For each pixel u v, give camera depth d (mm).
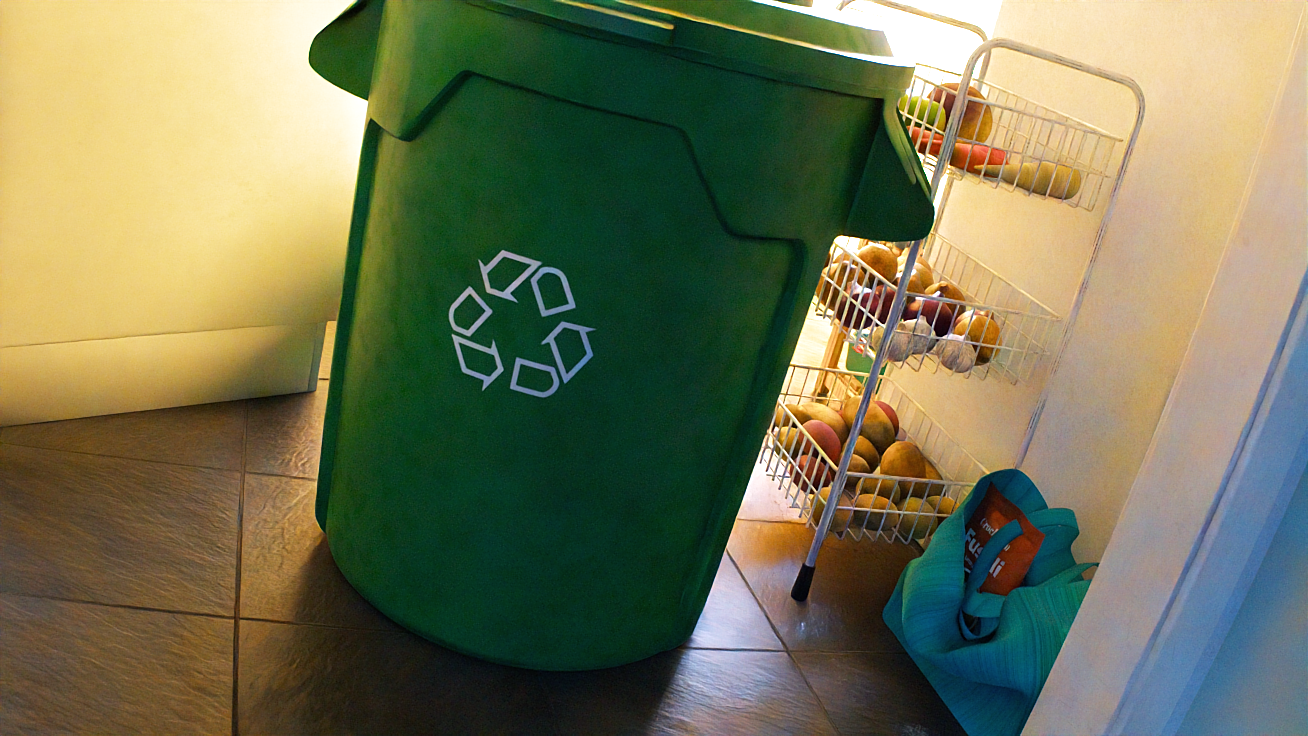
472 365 1175
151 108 1456
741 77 1052
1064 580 1406
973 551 1501
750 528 1760
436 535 1248
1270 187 1009
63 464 1441
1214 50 1358
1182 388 1094
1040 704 1224
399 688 1221
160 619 1215
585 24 999
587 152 1081
